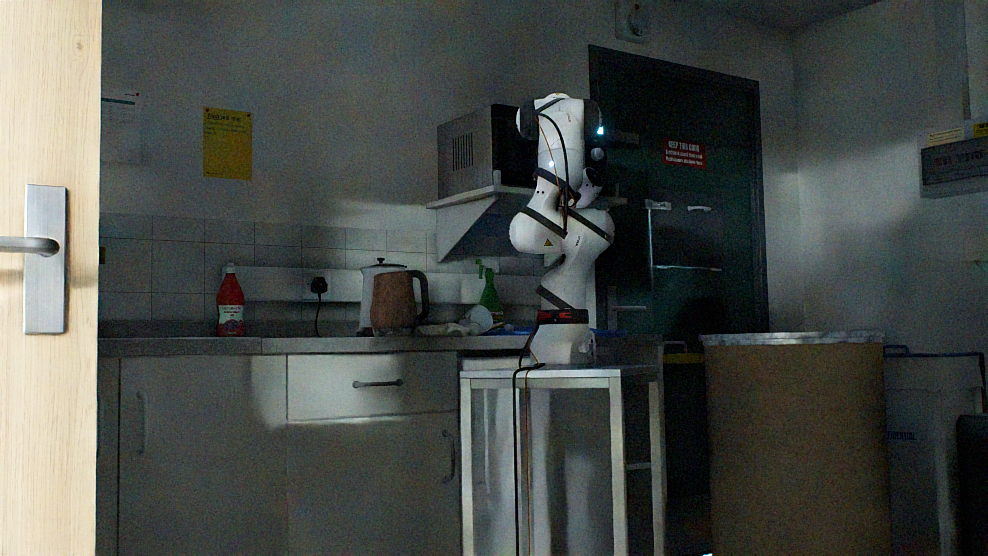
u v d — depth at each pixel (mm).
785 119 4363
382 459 2507
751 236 4213
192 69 2802
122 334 2618
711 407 3073
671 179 3953
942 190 3701
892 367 3603
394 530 2512
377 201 3121
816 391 2834
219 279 2793
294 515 2357
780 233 4282
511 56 3484
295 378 2386
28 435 1130
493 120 2977
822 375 2837
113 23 2682
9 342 1126
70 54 1189
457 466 2637
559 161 2307
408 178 3195
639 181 3847
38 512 1130
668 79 3987
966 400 3589
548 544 2786
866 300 4078
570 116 2347
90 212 1188
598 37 3738
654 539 2390
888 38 4026
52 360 1151
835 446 2823
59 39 1183
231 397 2289
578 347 2220
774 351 2874
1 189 1134
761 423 2883
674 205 3940
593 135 2448
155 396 2188
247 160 2876
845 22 4201
